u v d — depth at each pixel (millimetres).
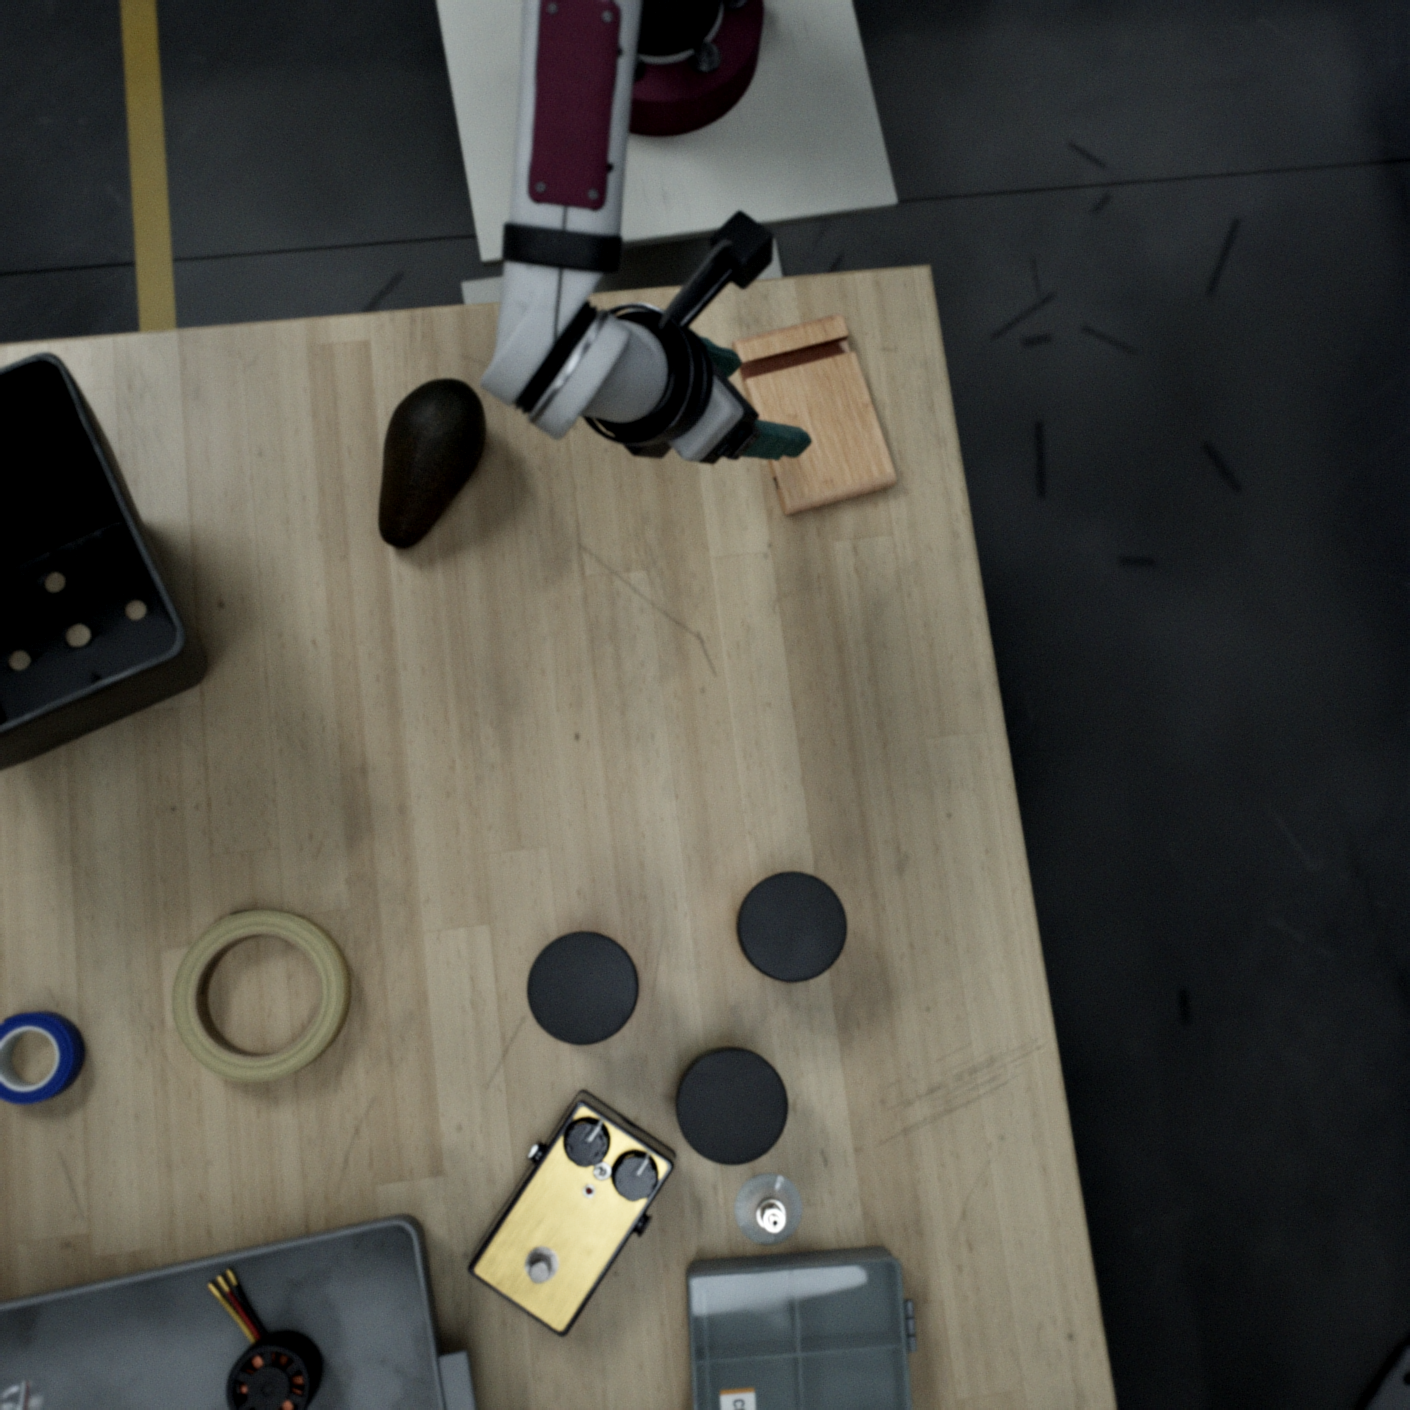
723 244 623
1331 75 1973
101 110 1831
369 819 844
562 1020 769
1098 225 1905
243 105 1846
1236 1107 1703
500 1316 799
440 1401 738
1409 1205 1697
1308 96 1964
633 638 876
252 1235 797
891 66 1926
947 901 860
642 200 1036
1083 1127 1686
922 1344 813
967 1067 843
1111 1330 1646
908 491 906
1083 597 1807
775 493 900
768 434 733
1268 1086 1711
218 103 1844
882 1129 833
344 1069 817
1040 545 1815
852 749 873
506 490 887
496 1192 811
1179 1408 1636
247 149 1835
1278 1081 1713
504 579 877
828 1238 819
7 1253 786
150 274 1795
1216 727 1788
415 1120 815
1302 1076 1716
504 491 887
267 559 868
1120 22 1964
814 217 1048
